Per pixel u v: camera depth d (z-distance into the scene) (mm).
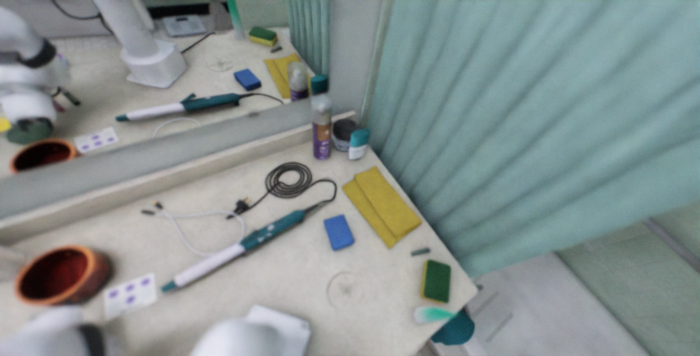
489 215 570
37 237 527
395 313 583
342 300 576
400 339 557
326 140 694
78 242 537
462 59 461
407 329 570
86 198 526
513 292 1483
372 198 721
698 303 918
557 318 1350
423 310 522
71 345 299
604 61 299
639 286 1055
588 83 321
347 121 775
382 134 807
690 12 239
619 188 345
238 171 697
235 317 520
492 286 1482
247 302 538
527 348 1336
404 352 545
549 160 397
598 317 1180
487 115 456
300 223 652
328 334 536
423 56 526
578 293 1225
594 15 297
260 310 531
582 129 345
